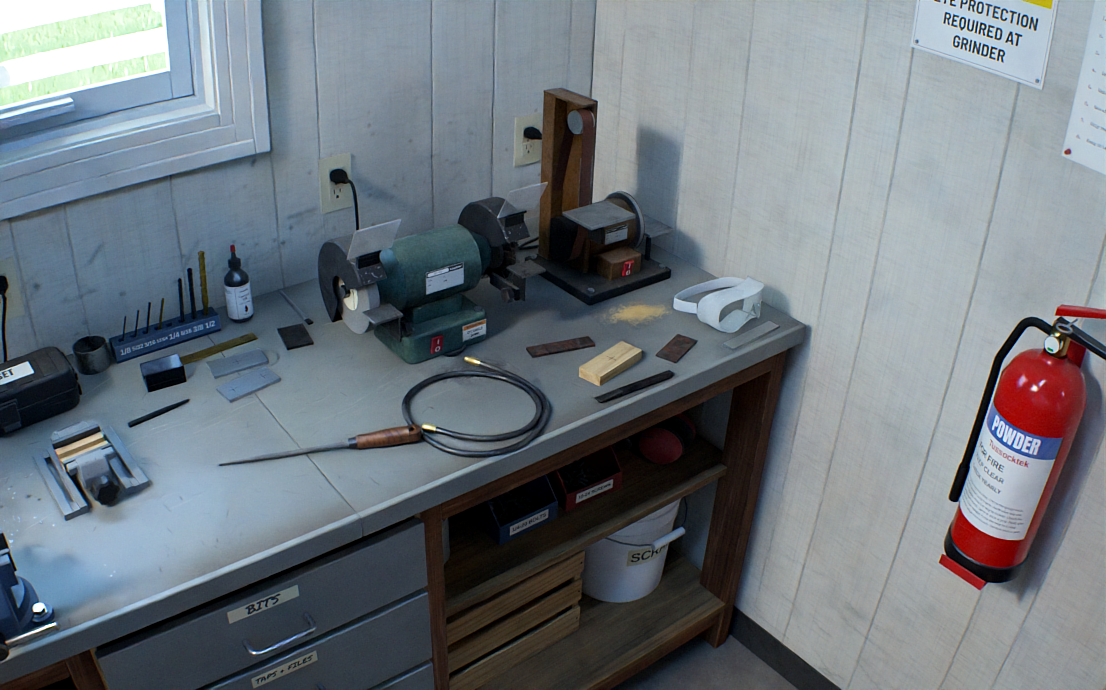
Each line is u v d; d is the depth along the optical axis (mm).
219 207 1714
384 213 1955
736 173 1881
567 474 2000
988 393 1421
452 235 1644
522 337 1738
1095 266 1313
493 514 1805
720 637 2266
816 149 1697
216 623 1234
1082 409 1297
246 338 1697
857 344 1757
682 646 2286
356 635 1420
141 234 1636
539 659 2038
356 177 1875
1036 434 1311
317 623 1357
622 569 2132
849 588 1947
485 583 1734
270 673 1339
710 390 1757
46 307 1572
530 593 1933
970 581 1461
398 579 1424
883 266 1654
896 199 1588
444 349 1670
